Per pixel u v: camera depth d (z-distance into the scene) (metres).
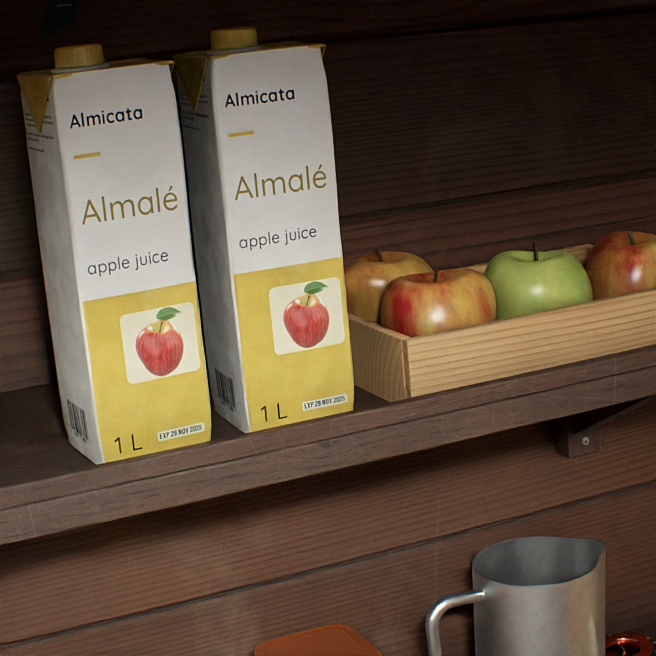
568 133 1.147
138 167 0.792
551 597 1.041
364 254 1.094
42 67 0.973
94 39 0.982
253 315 0.837
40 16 0.964
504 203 1.135
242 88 0.809
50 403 0.959
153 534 1.067
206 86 0.811
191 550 1.081
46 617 1.044
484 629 1.073
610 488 1.228
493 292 0.906
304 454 0.831
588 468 1.215
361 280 0.945
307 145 0.829
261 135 0.818
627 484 1.235
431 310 0.880
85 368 0.805
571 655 1.054
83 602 1.054
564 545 1.121
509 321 0.886
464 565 1.182
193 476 0.806
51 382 1.014
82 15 0.976
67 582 1.046
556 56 1.130
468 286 0.890
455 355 0.874
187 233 0.813
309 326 0.851
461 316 0.882
